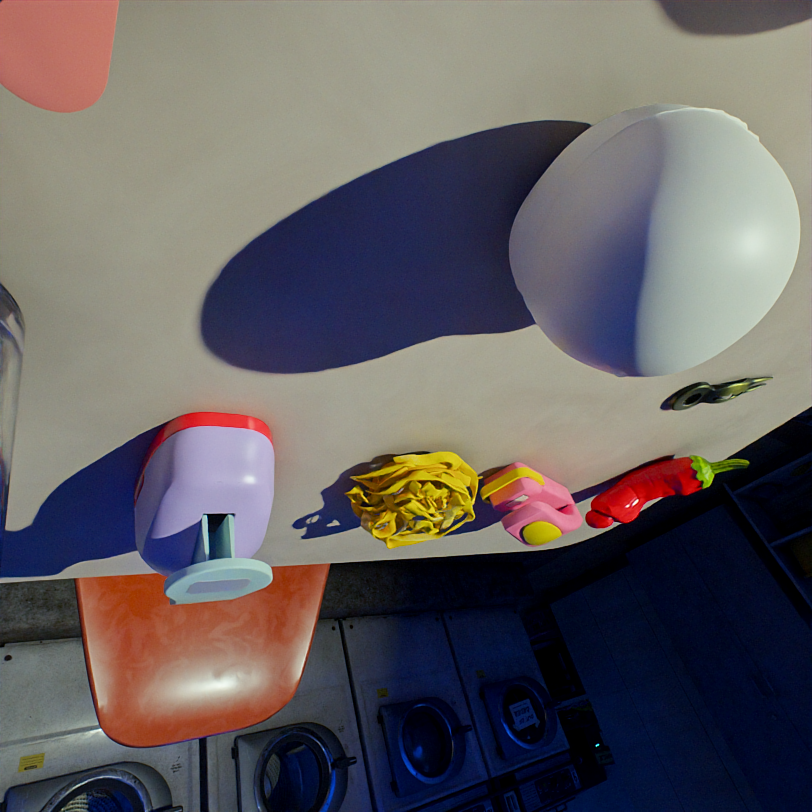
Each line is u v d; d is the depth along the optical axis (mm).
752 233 137
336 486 349
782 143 207
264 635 736
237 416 258
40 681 1686
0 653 1671
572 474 438
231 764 1867
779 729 2739
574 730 7241
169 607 673
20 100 134
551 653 7924
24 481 261
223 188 165
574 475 441
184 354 218
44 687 1683
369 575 2581
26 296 178
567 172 159
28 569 336
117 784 1636
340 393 267
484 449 359
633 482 457
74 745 1651
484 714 2650
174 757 1782
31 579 349
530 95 165
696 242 135
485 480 398
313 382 255
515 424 341
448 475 334
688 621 3164
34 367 204
